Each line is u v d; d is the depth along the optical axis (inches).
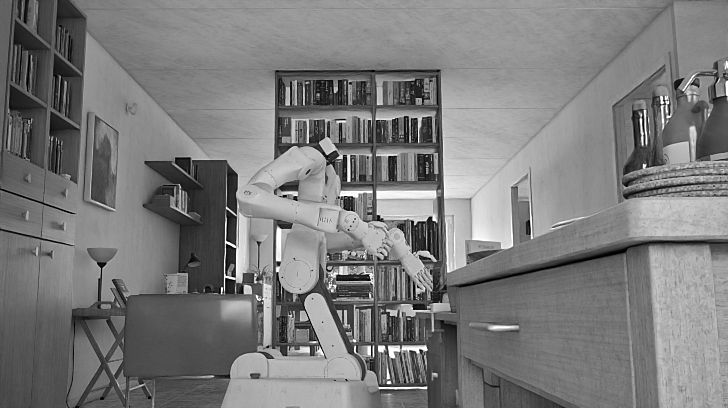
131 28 198.45
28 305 126.91
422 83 234.05
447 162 383.87
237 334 149.55
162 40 207.44
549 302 26.29
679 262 17.28
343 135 230.81
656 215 16.85
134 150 242.35
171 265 289.89
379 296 223.15
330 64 229.04
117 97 225.37
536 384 28.28
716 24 183.19
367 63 228.43
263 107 276.76
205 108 277.38
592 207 247.99
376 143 230.30
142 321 148.46
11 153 125.44
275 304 221.63
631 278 18.44
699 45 182.23
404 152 240.18
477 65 231.28
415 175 229.19
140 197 248.75
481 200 466.79
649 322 17.33
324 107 231.89
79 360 193.05
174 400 199.93
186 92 256.90
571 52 220.31
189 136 321.52
